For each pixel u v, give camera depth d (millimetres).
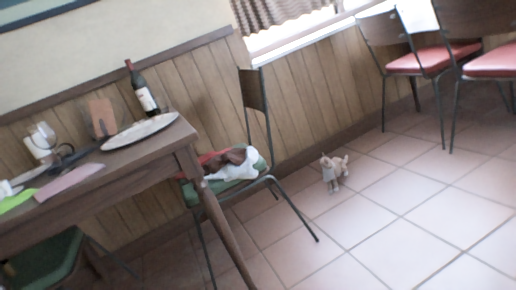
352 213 1532
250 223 1776
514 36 2625
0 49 1446
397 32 1610
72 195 903
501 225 1168
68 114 1598
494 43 2560
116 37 1601
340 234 1431
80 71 1577
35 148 1384
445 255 1139
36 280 1109
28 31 1468
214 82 1826
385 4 2161
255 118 1964
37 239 940
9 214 904
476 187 1387
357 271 1214
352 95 2182
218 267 1532
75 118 1613
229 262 1536
